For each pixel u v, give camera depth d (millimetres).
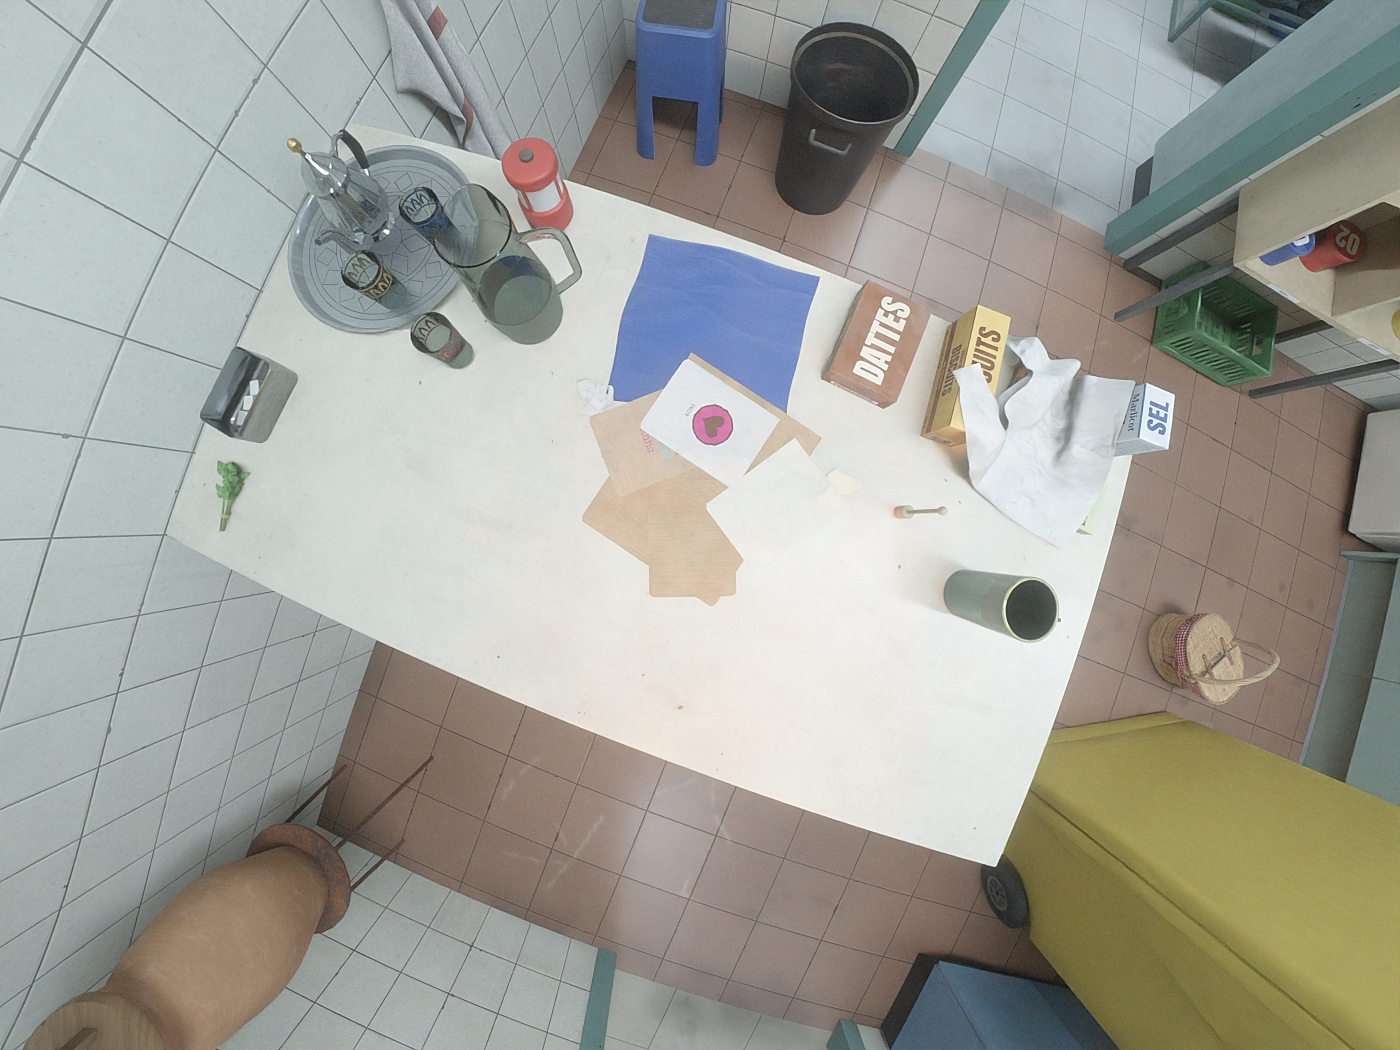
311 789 1232
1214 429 1382
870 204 1425
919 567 614
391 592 612
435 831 1312
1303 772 900
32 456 426
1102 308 1406
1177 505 1367
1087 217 1426
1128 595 1350
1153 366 1395
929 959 1266
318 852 917
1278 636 1339
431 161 641
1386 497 1239
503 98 979
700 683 605
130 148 411
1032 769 597
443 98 748
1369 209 892
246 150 532
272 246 628
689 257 638
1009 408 584
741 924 1294
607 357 631
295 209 639
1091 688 1333
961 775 597
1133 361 1396
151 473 572
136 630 612
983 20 947
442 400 628
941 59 1089
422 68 685
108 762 610
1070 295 1408
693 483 618
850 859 1306
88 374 457
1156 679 1334
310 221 640
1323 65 860
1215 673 1178
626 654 608
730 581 609
